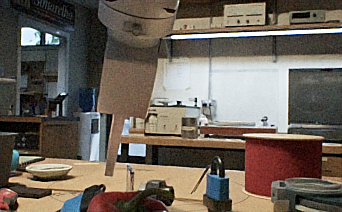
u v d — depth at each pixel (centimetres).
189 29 259.5
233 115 274.8
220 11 279.6
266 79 268.4
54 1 569.8
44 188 68.1
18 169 91.2
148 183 58.4
